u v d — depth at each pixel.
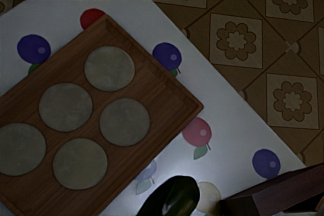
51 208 0.627
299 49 1.691
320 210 0.736
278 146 0.748
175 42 0.751
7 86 0.663
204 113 0.730
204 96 0.738
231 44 1.623
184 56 0.748
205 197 0.694
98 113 0.679
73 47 0.694
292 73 1.655
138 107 0.695
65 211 0.631
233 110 0.744
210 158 0.712
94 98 0.684
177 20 1.593
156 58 0.734
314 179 0.560
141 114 0.694
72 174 0.644
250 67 1.618
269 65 1.640
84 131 0.667
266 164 0.734
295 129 1.597
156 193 0.637
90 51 0.702
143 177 0.678
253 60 1.628
